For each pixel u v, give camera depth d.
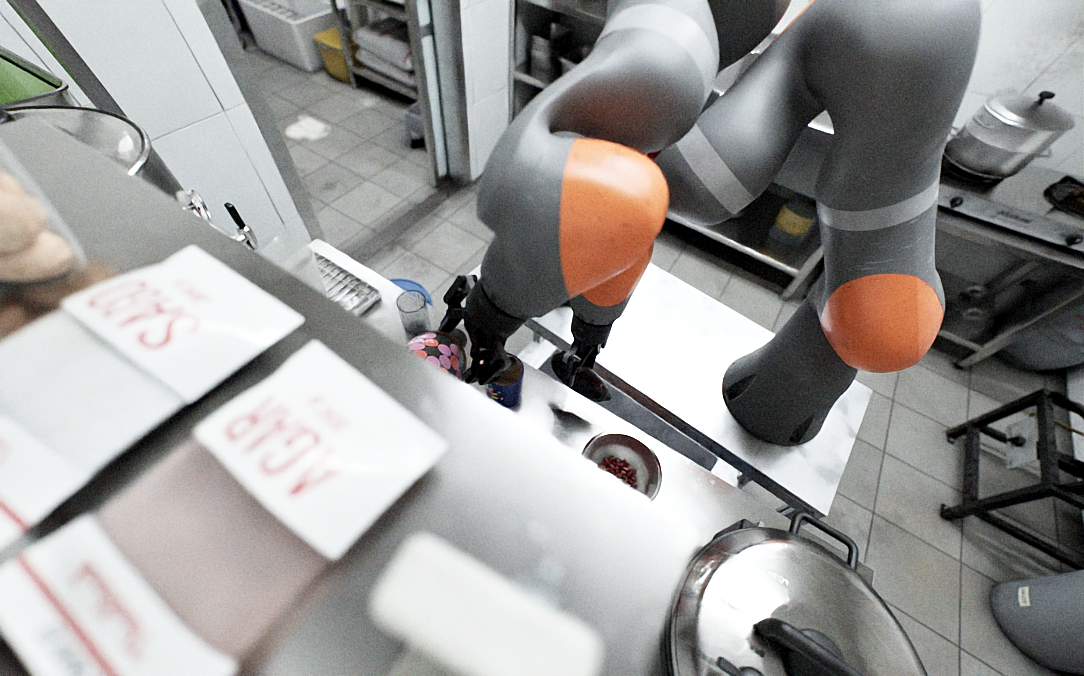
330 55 3.156
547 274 0.413
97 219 0.342
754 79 0.552
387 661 0.202
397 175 2.712
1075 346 2.008
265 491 0.197
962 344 2.092
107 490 0.234
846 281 0.659
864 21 0.439
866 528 1.707
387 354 0.294
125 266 0.319
